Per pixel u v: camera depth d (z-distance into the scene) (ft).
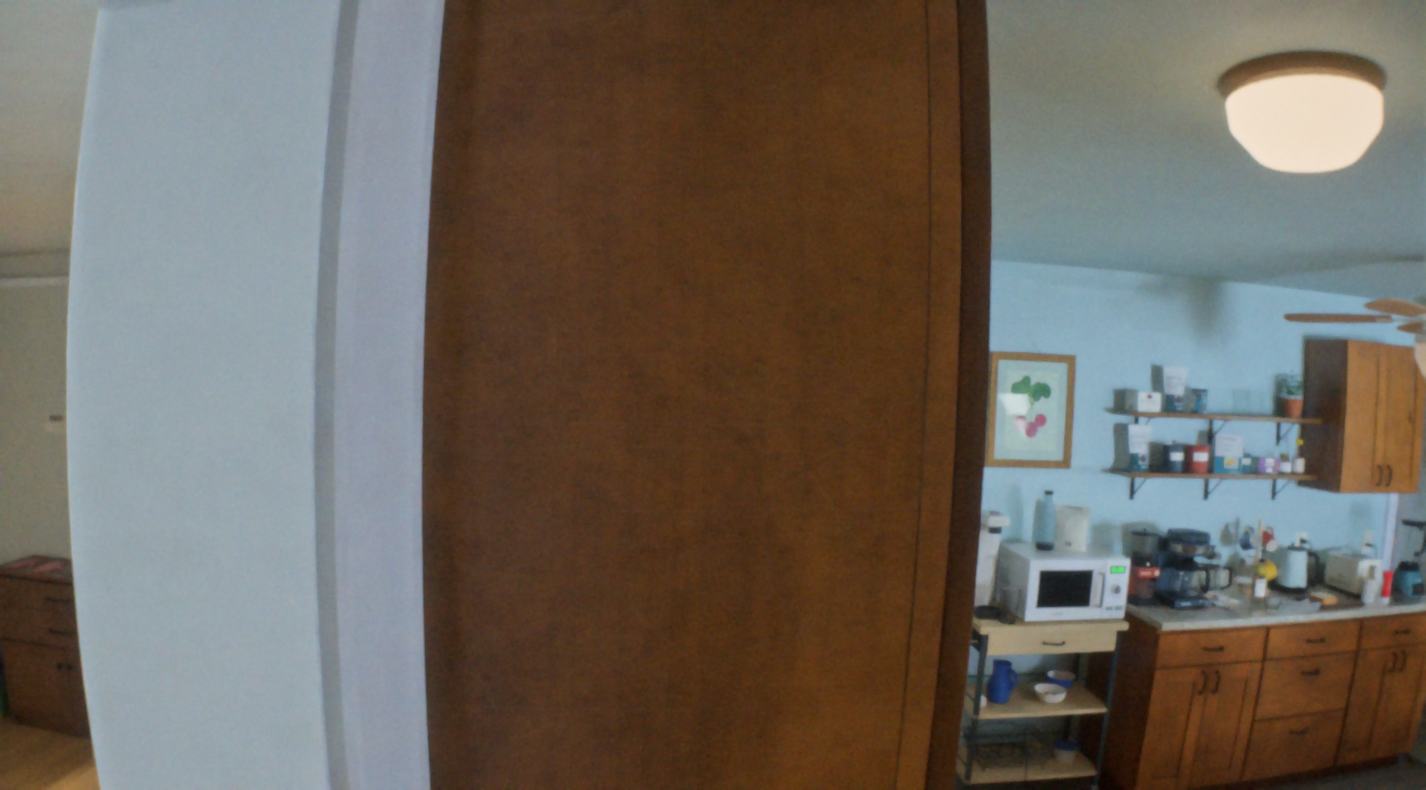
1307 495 12.356
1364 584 10.868
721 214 1.523
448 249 1.530
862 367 1.537
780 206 1.522
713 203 1.522
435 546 1.561
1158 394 11.773
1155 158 6.036
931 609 1.562
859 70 1.506
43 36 3.843
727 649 1.569
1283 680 10.546
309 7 1.056
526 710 1.578
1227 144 5.401
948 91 1.506
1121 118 5.206
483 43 1.507
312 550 1.100
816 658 1.569
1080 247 10.452
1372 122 3.627
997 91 4.996
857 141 1.514
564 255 1.529
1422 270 8.956
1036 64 4.461
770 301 1.532
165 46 1.059
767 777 1.583
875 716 1.575
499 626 1.569
